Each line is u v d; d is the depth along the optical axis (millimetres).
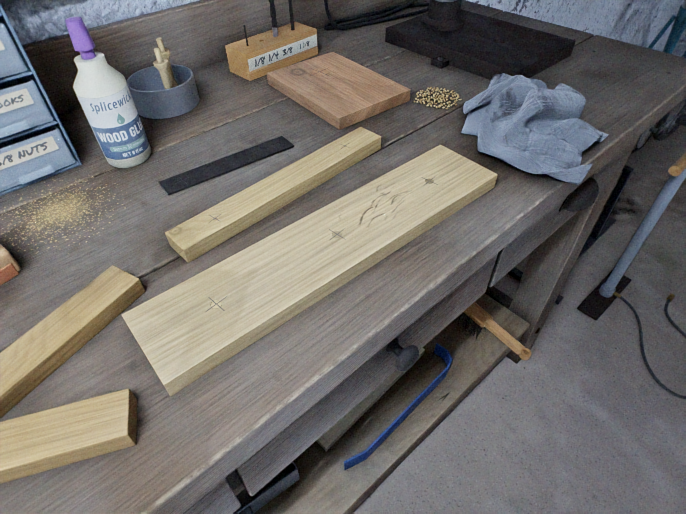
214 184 558
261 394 356
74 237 494
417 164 546
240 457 346
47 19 653
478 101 635
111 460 323
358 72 738
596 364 1371
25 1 625
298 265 430
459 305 617
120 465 320
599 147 597
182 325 383
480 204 518
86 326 388
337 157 561
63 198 545
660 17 2429
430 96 712
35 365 358
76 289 440
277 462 476
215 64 822
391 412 1070
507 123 599
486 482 1141
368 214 481
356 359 399
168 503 309
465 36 821
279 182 526
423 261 456
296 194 529
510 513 1090
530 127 612
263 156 595
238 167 580
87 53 503
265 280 417
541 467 1163
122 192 551
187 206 528
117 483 312
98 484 311
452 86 736
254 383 363
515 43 792
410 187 513
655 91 706
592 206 936
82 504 303
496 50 772
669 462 1164
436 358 1172
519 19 954
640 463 1164
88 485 311
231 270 427
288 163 587
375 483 1013
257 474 457
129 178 572
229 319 386
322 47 868
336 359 378
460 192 504
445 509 1099
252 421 341
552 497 1113
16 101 513
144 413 347
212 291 409
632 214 1860
